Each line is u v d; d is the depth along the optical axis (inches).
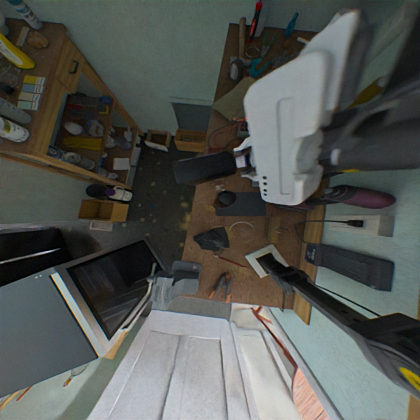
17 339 20.63
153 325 46.26
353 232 13.02
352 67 3.18
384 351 5.05
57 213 43.25
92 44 27.96
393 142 3.11
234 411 28.05
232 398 30.04
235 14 21.65
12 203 32.96
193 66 29.98
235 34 22.43
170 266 54.76
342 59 3.21
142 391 29.59
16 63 23.25
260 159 6.70
